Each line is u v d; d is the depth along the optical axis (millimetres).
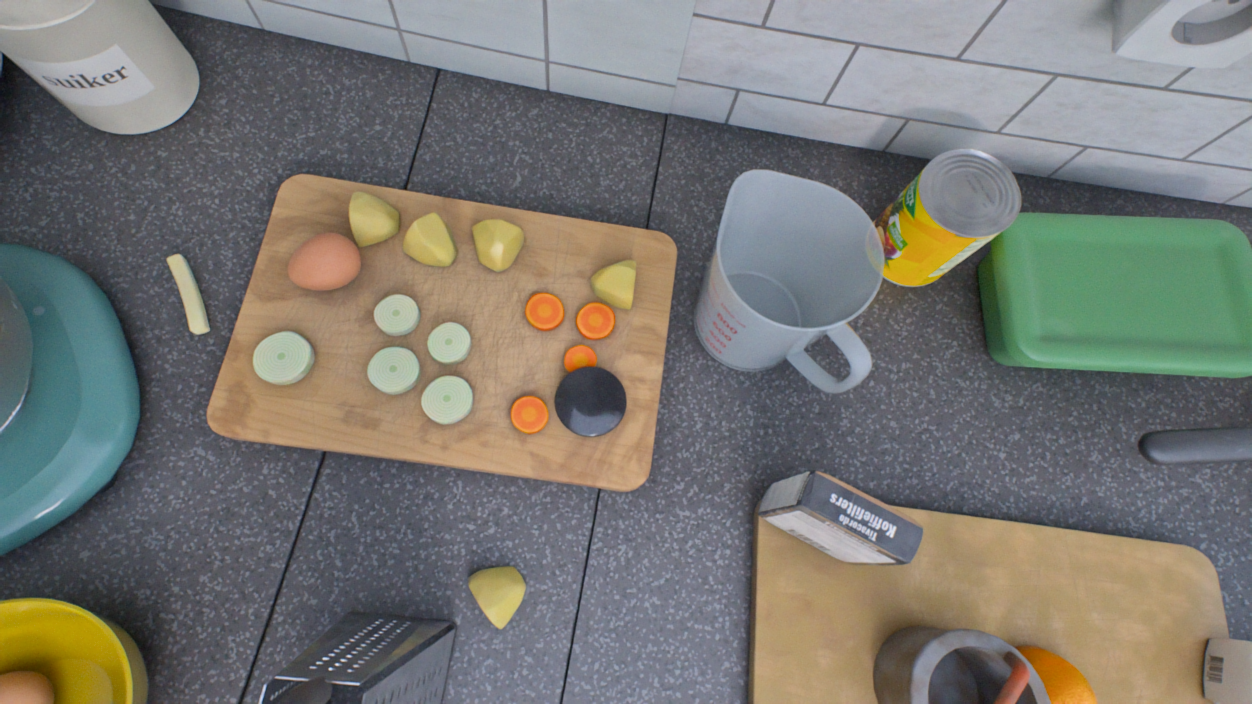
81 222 615
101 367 549
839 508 461
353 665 399
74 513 549
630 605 554
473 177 652
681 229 651
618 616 551
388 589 546
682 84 643
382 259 604
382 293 595
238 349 574
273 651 530
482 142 663
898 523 461
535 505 570
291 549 552
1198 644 558
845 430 606
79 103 599
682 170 669
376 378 563
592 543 565
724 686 542
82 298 564
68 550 542
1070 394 628
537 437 568
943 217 556
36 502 520
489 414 571
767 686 528
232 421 557
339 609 540
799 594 547
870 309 640
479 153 659
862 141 678
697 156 674
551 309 593
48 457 525
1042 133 633
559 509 571
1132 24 472
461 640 539
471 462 559
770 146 682
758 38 577
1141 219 607
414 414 567
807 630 540
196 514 554
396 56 678
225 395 563
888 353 629
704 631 552
